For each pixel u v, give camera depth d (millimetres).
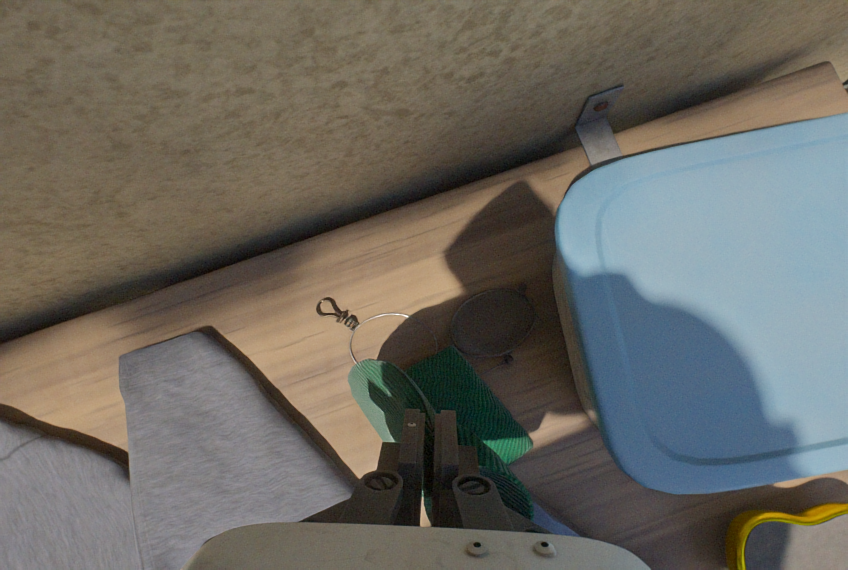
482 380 311
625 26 243
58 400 329
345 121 241
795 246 225
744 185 229
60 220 241
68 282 313
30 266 276
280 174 271
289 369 326
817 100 339
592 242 226
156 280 361
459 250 333
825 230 225
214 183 256
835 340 219
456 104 261
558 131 344
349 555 112
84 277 314
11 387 331
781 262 224
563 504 310
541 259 331
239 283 335
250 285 335
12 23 137
